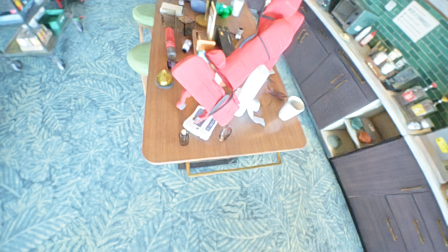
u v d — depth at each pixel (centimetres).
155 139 55.1
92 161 120.9
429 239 93.9
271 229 135.3
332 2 170.7
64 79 144.0
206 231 121.6
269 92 81.4
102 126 135.2
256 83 50.0
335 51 163.9
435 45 114.4
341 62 158.6
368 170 139.5
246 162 158.1
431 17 112.2
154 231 112.3
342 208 164.4
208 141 60.4
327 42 172.2
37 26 121.4
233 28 102.6
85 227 101.3
